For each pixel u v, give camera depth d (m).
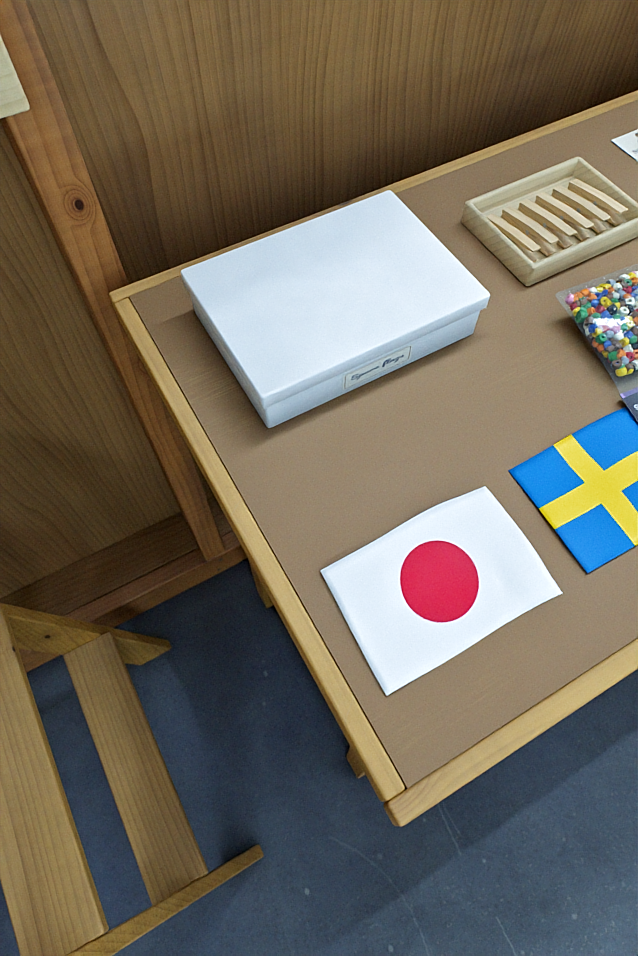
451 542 0.467
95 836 1.113
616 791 1.142
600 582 0.452
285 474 0.498
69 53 0.569
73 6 0.543
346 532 0.473
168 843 0.892
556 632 0.435
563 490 0.486
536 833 1.111
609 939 1.036
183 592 1.333
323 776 1.158
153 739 0.961
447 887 1.072
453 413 0.526
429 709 0.411
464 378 0.544
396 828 1.116
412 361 0.551
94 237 0.577
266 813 1.129
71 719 1.209
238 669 1.253
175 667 1.256
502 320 0.576
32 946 0.633
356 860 1.093
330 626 0.438
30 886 0.658
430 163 0.903
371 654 0.426
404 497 0.487
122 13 0.565
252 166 0.758
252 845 1.105
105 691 0.994
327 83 0.722
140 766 0.941
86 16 0.553
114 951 0.656
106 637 1.036
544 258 0.607
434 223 0.641
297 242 0.556
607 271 0.606
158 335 0.570
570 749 1.177
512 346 0.561
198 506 1.075
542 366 0.549
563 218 0.623
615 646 0.430
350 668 0.424
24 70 0.447
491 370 0.548
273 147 0.752
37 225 0.680
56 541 1.181
